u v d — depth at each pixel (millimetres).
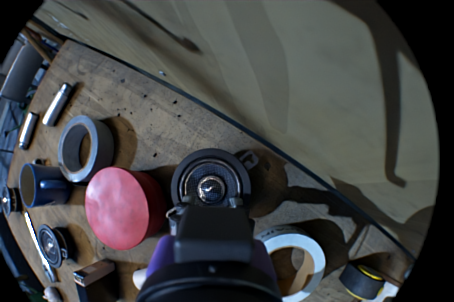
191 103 303
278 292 71
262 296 66
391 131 60
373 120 66
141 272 251
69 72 375
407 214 105
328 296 233
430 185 55
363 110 67
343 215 245
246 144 282
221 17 73
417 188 69
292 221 260
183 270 70
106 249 311
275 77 97
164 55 170
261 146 278
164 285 65
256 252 99
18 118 1708
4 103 1943
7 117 1831
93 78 352
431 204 63
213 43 101
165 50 155
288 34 60
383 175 97
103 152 294
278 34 63
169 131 305
